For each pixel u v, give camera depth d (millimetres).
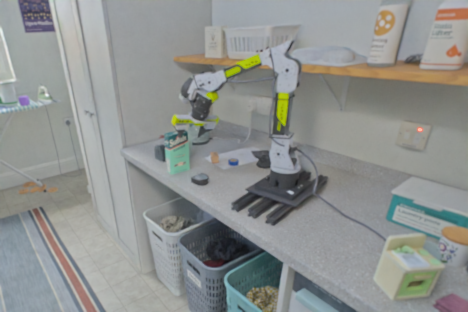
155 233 1900
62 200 3072
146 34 1490
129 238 2098
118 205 2073
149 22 1475
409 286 664
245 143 1618
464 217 774
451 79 701
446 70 755
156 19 1487
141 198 1826
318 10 1167
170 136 1242
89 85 1795
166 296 1890
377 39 839
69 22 1772
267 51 889
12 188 3386
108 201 2219
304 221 957
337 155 1269
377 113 1106
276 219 938
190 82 1077
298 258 808
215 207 1062
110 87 1543
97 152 2073
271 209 1030
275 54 882
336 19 1123
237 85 1644
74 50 1851
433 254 790
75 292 1955
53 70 3215
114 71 1479
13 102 2861
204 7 1594
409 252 645
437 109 956
